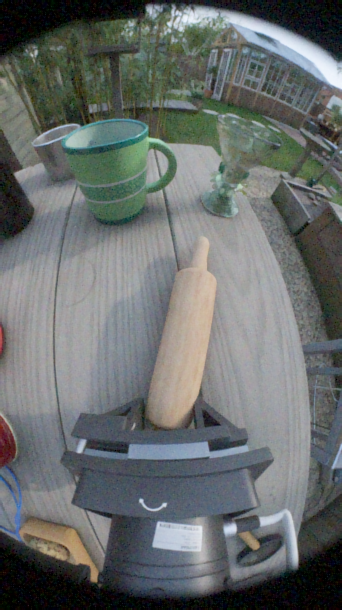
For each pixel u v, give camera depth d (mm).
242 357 163
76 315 165
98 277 179
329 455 171
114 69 514
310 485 605
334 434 192
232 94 2869
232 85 2563
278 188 1278
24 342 150
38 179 237
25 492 88
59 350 152
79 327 161
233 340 168
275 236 1248
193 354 122
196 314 131
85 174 124
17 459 104
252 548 66
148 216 211
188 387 115
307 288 1115
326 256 957
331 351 318
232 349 165
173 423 105
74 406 136
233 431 86
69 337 157
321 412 813
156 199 223
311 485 603
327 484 523
